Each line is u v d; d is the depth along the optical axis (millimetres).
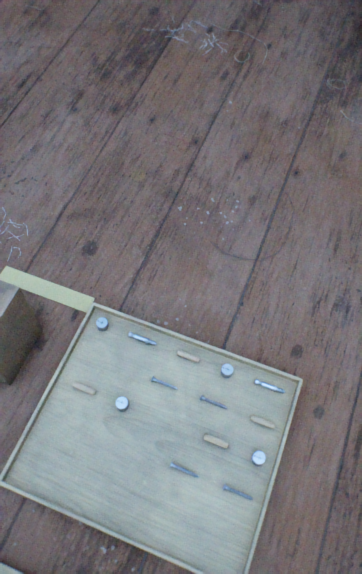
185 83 930
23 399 645
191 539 565
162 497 585
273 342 685
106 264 742
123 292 720
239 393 645
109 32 999
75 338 668
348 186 817
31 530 573
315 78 940
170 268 740
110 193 806
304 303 714
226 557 557
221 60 962
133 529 569
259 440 617
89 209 790
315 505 588
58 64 952
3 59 958
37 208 791
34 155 843
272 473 591
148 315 703
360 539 572
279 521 579
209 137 866
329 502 589
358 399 649
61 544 566
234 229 774
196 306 711
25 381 656
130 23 1013
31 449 610
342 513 584
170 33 1000
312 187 815
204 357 668
